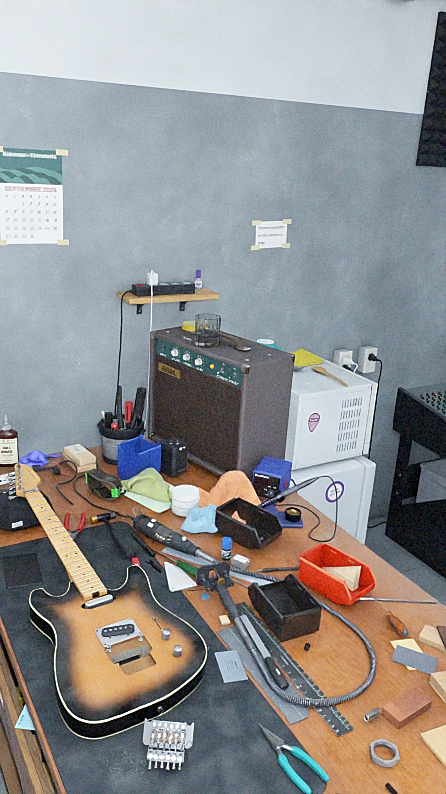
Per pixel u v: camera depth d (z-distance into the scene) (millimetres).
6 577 1711
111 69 2220
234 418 2193
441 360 3468
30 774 1367
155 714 1317
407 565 3212
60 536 1738
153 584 1721
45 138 2191
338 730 1315
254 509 1984
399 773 1236
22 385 2423
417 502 3352
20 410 2450
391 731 1325
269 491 2135
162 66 2297
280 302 2857
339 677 1454
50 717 1308
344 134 2741
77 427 2584
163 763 1225
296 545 1933
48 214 2273
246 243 2683
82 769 1204
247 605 1661
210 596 1692
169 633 1448
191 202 2512
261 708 1358
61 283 2372
